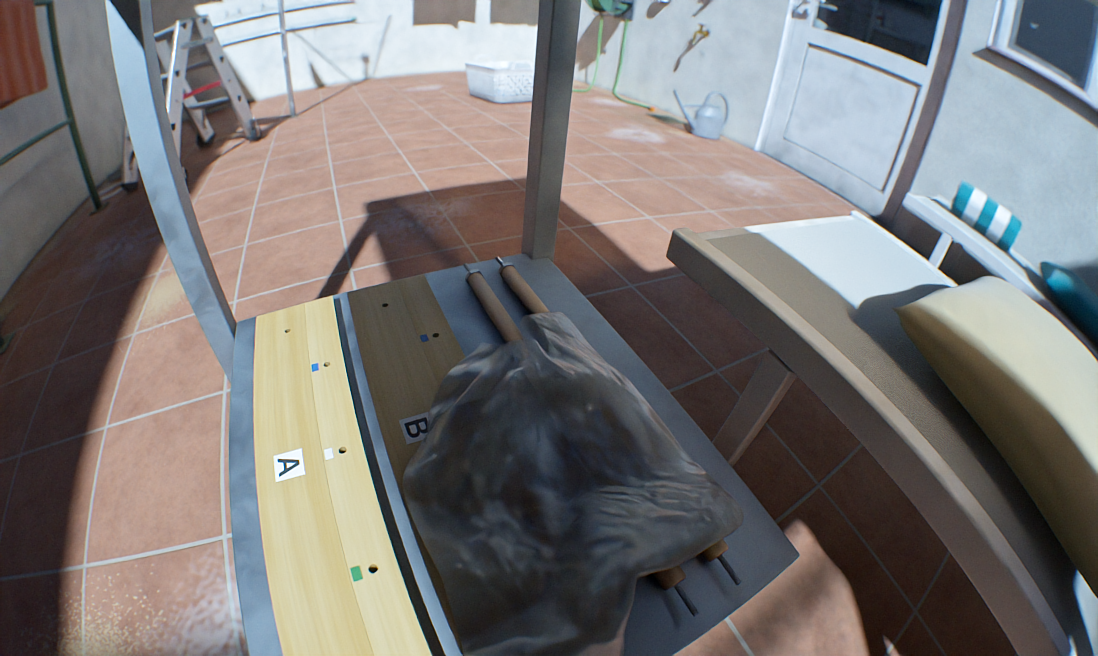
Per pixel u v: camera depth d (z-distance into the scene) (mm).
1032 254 918
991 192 1038
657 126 2341
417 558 318
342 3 2873
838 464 631
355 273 957
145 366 687
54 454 488
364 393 441
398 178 1408
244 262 983
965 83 954
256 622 253
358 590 276
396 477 353
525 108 2384
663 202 1390
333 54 3182
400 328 494
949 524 235
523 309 563
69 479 465
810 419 709
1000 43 718
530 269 635
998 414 241
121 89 247
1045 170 745
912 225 1486
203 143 1904
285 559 283
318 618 254
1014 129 821
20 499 396
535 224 614
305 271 957
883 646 381
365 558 296
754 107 2135
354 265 982
